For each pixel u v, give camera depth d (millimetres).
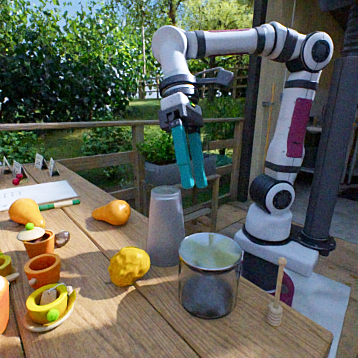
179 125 365
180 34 385
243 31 419
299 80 468
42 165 1235
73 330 336
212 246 382
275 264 561
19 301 384
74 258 494
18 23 14004
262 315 366
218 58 12039
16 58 5021
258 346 319
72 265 472
